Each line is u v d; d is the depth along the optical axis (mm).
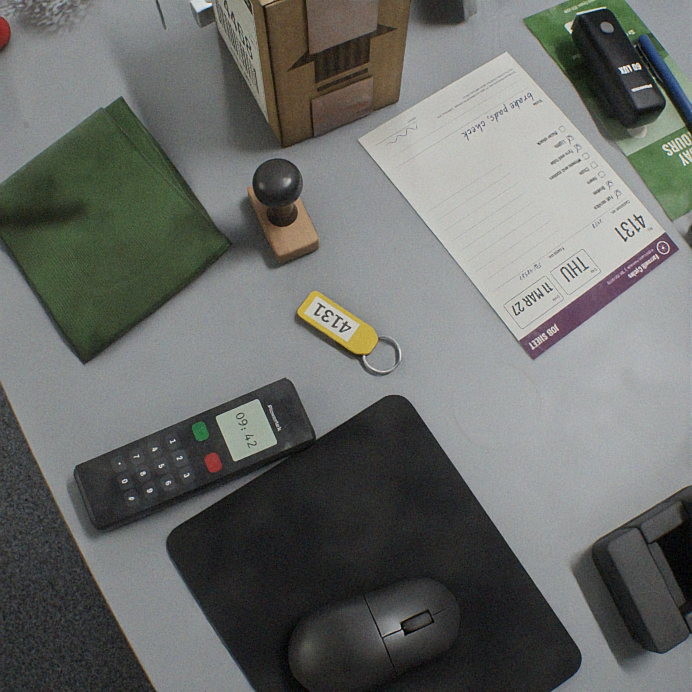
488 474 538
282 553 520
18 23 647
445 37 637
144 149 598
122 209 583
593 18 592
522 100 618
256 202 573
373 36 518
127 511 506
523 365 559
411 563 517
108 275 566
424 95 621
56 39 641
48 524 1536
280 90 530
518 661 498
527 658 498
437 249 584
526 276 576
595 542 521
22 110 621
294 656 477
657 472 536
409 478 533
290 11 455
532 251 582
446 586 513
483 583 513
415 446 539
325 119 590
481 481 536
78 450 543
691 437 543
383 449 539
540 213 591
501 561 517
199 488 515
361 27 500
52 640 1469
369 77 563
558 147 606
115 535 527
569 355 561
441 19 642
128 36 640
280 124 571
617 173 601
